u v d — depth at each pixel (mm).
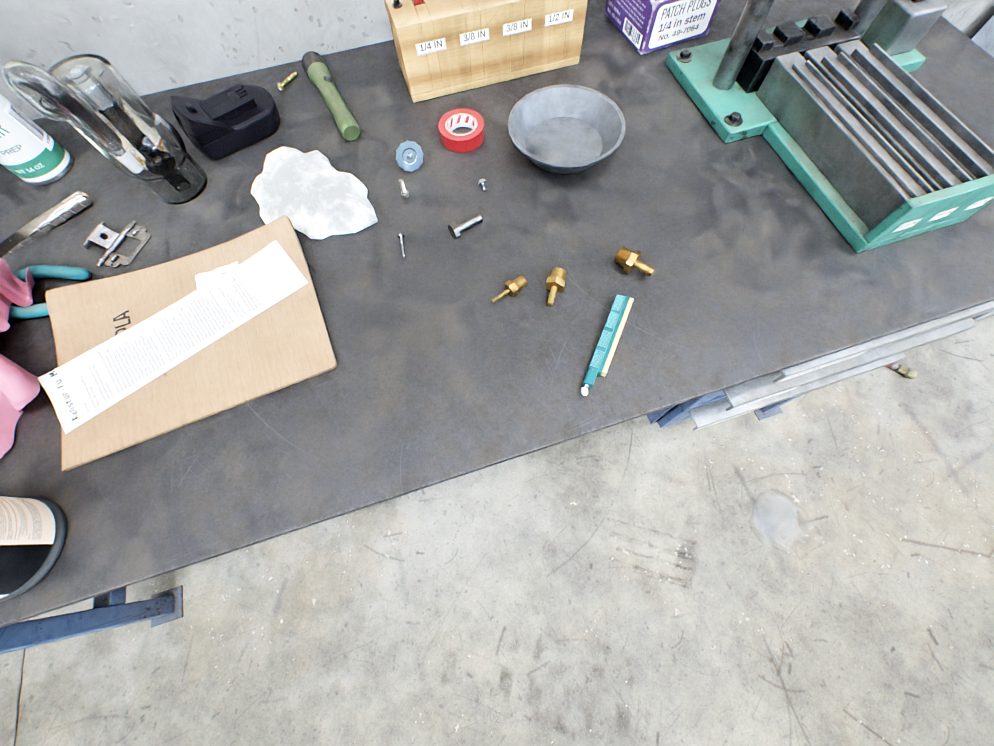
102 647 1100
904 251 495
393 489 405
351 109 615
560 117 576
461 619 1104
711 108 572
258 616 1118
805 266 491
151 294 491
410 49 551
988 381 1317
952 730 991
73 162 585
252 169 573
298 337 465
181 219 542
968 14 1049
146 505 405
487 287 490
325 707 1038
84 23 575
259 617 1117
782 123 552
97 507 405
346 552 1173
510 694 1039
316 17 649
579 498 1213
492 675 1055
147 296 490
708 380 439
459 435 424
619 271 494
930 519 1168
